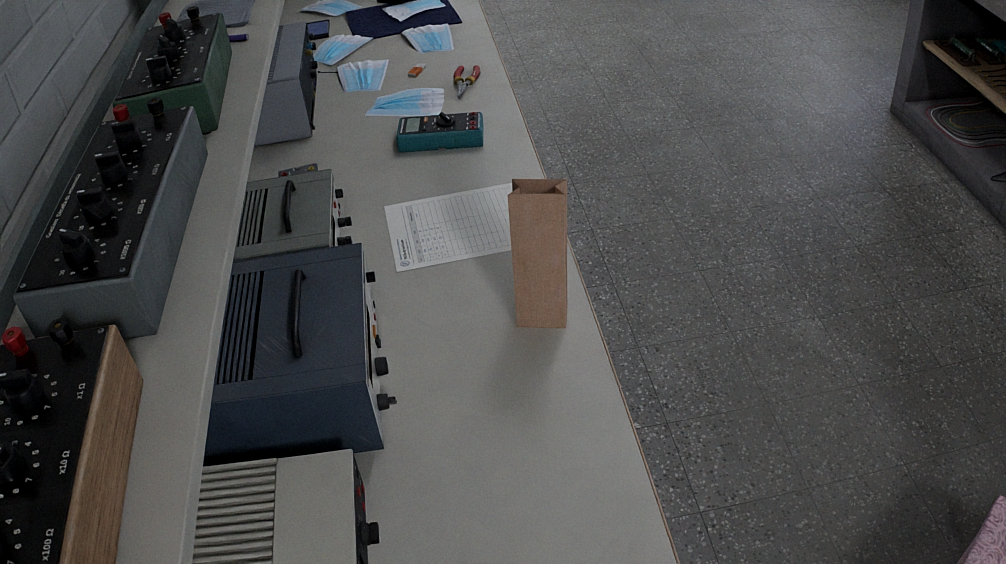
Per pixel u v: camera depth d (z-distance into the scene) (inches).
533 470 42.44
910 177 116.44
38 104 39.07
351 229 60.34
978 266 99.57
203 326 28.49
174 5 56.23
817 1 171.89
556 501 40.81
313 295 45.87
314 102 75.59
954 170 115.86
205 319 28.77
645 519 39.44
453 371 48.45
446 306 52.92
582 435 43.93
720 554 72.74
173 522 22.06
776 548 72.42
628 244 109.30
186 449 24.15
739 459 80.89
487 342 50.08
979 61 113.07
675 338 95.08
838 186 115.89
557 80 147.83
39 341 23.81
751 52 152.26
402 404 46.77
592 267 106.27
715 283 101.82
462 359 49.14
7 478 19.36
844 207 111.83
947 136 117.81
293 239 52.84
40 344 23.70
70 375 22.52
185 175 33.32
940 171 117.18
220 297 29.93
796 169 120.05
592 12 172.06
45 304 26.27
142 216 28.69
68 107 43.04
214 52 40.86
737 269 103.51
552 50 158.13
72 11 44.32
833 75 143.31
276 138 70.63
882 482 76.35
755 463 80.26
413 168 66.07
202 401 25.76
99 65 48.38
